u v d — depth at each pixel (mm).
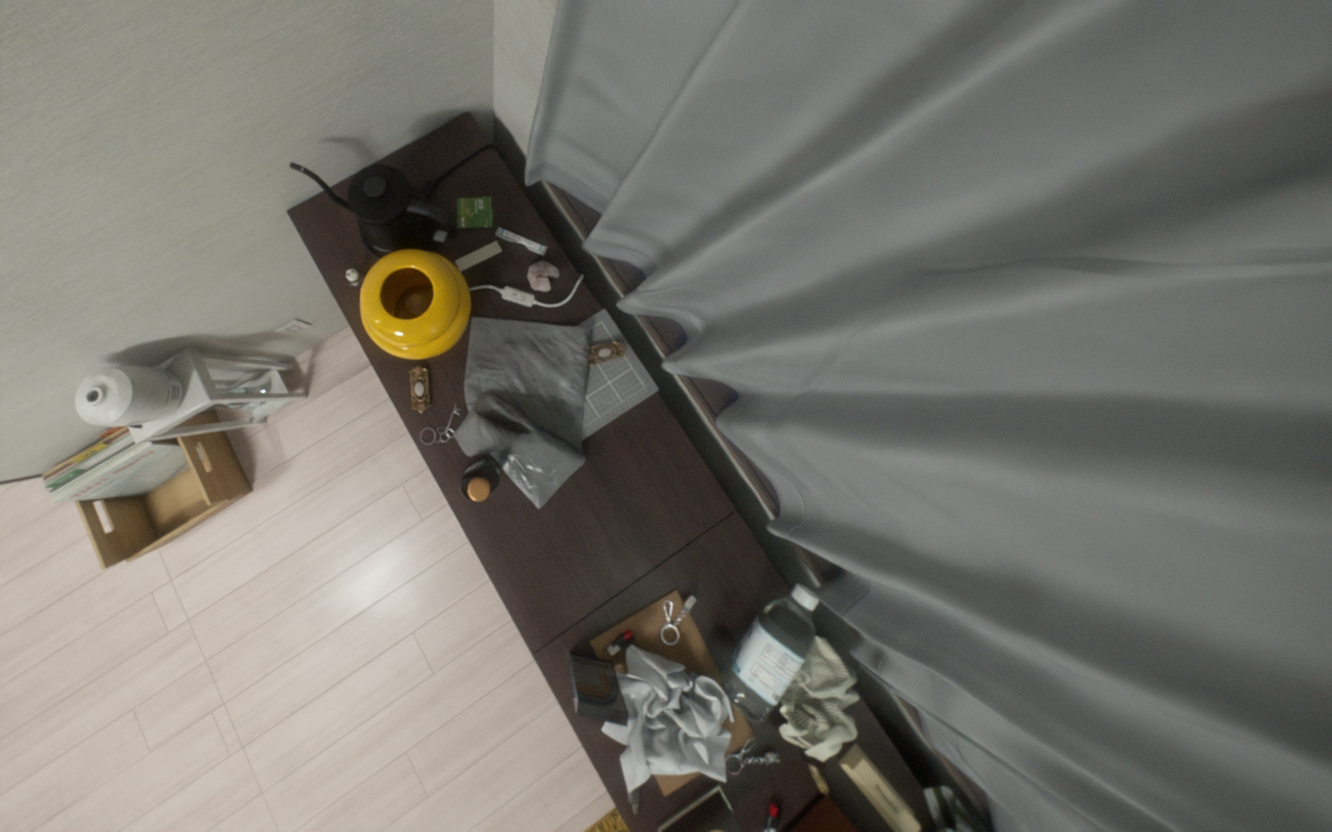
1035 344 287
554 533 736
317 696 1459
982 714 496
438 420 770
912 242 352
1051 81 213
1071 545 348
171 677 1467
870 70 314
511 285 818
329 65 616
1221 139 206
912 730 732
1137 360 263
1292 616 261
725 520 741
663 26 433
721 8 383
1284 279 170
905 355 359
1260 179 190
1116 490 267
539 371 777
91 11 417
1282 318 197
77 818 1390
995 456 334
